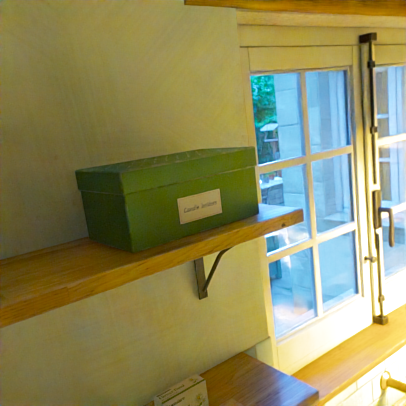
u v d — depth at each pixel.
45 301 0.524
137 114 0.827
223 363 0.994
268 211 0.798
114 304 0.832
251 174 0.765
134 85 0.818
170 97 0.867
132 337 0.862
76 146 0.762
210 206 0.713
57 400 0.782
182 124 0.890
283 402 0.839
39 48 0.713
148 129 0.844
